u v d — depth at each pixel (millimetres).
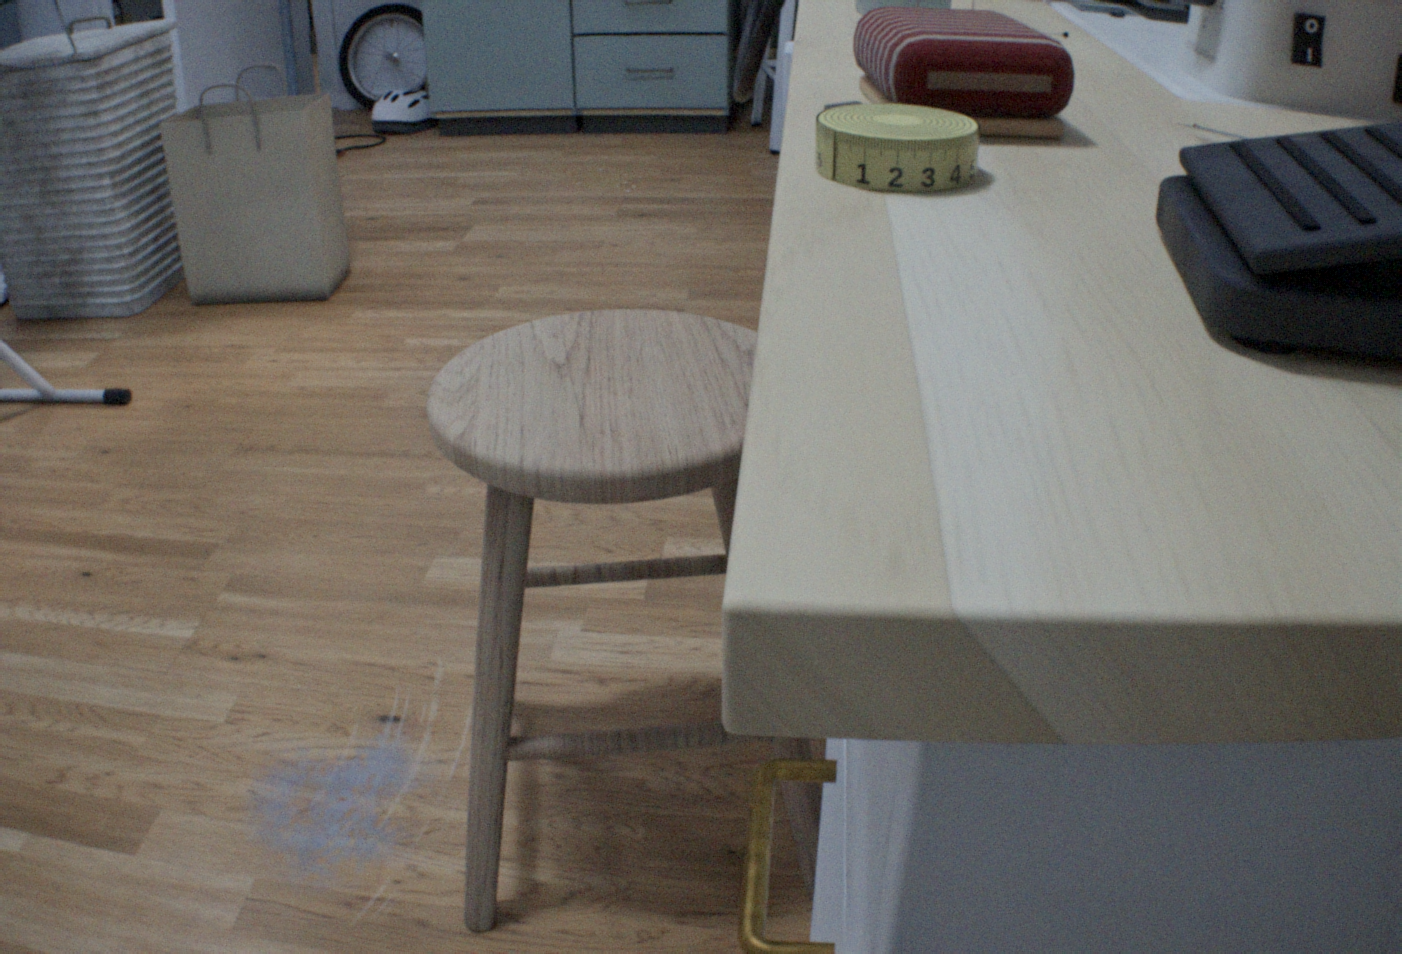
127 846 1028
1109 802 183
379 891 1002
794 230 295
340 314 2224
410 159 3281
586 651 1316
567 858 1045
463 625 1358
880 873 228
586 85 3348
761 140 3380
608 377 906
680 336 970
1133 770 179
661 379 901
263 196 2174
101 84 2001
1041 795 184
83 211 2127
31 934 916
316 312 2238
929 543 169
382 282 2375
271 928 955
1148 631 153
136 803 1081
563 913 987
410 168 3189
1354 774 177
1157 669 156
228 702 1227
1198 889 194
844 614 156
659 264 2431
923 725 165
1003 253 281
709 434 817
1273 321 222
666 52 3279
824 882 528
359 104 3967
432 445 1748
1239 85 476
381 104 3518
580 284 2334
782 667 161
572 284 2335
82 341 2156
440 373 910
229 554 1487
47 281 2220
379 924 968
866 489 183
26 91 1995
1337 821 183
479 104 3402
